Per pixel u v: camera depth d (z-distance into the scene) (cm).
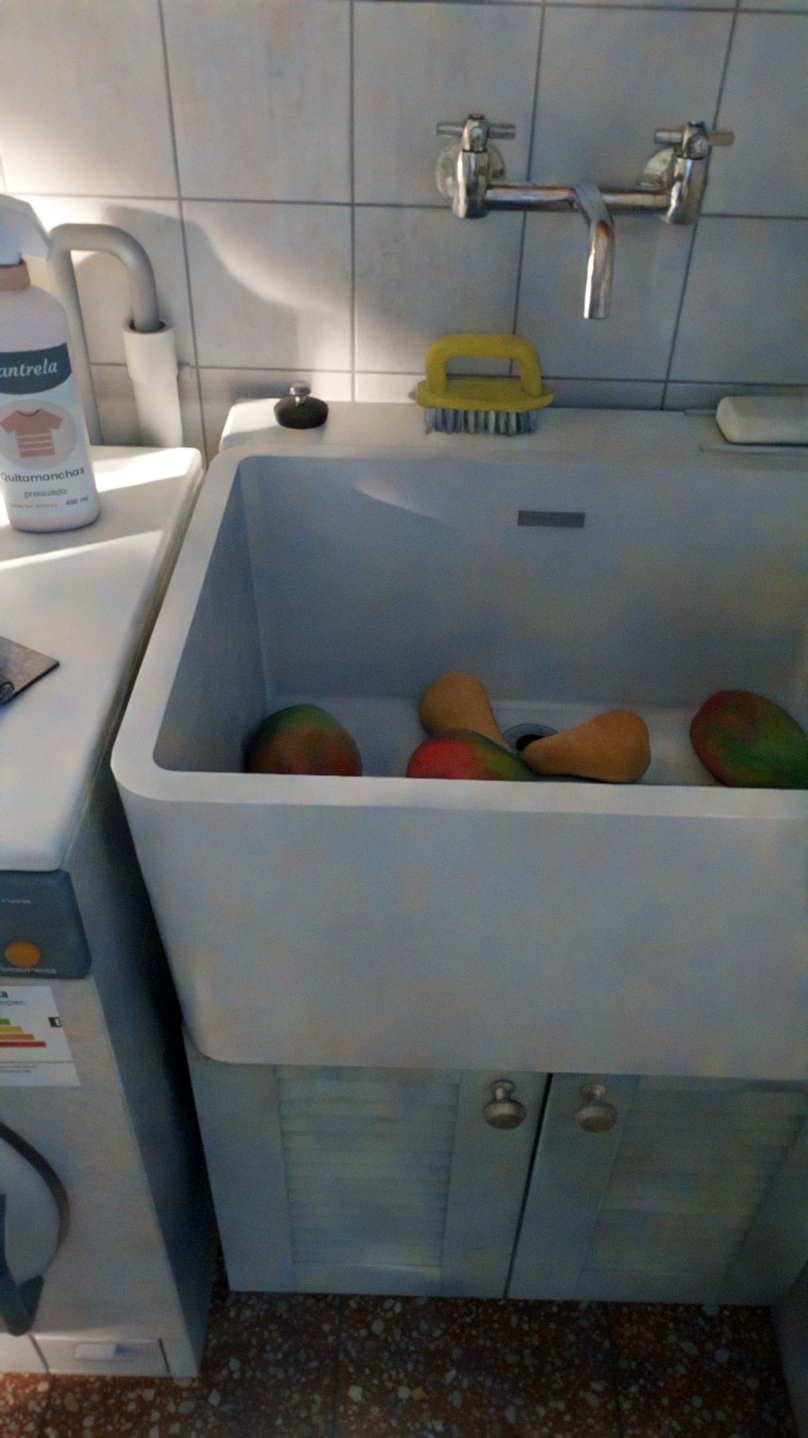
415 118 88.7
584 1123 85.4
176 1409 114.0
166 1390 115.4
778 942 68.3
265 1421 113.4
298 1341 119.4
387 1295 123.3
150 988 86.3
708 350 100.7
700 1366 118.5
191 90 87.6
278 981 72.2
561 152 90.1
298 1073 87.2
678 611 102.1
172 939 70.3
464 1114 90.7
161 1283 99.2
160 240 95.2
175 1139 98.2
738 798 61.6
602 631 103.6
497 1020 75.0
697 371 102.0
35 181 92.2
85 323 100.0
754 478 93.7
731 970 70.4
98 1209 90.1
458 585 100.8
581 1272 110.1
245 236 94.8
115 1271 97.8
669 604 101.7
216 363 102.3
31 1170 83.8
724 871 63.7
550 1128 92.0
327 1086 89.8
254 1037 77.0
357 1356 118.4
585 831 61.5
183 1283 104.2
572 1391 116.3
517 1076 86.9
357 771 92.3
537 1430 113.3
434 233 94.4
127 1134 82.1
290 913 67.2
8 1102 79.4
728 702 95.1
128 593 81.5
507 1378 117.1
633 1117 91.6
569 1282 111.5
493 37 84.9
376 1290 113.7
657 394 103.5
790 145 89.5
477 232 94.3
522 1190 99.1
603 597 101.3
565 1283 111.7
